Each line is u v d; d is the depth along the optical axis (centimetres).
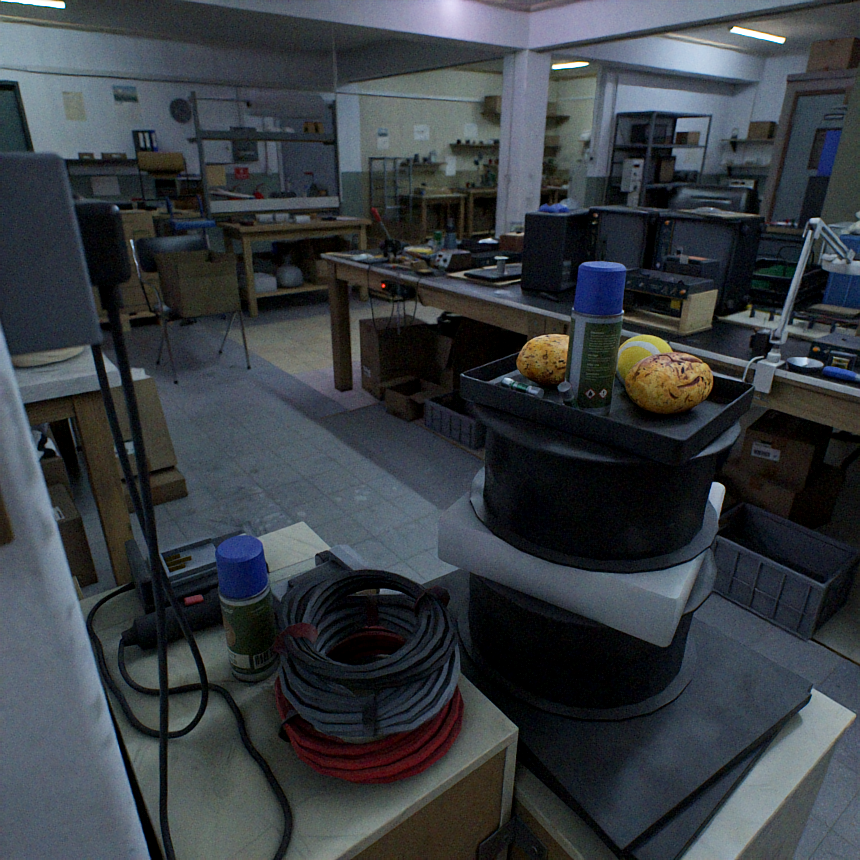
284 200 610.6
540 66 623.3
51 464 226.9
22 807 29.1
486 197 1111.8
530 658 70.2
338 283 365.8
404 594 65.4
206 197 565.6
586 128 1103.1
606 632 65.5
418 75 953.9
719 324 215.7
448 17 545.4
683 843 58.1
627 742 66.4
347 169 934.2
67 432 299.5
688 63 757.2
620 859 56.6
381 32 529.0
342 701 52.8
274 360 453.0
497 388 66.5
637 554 62.8
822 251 405.0
